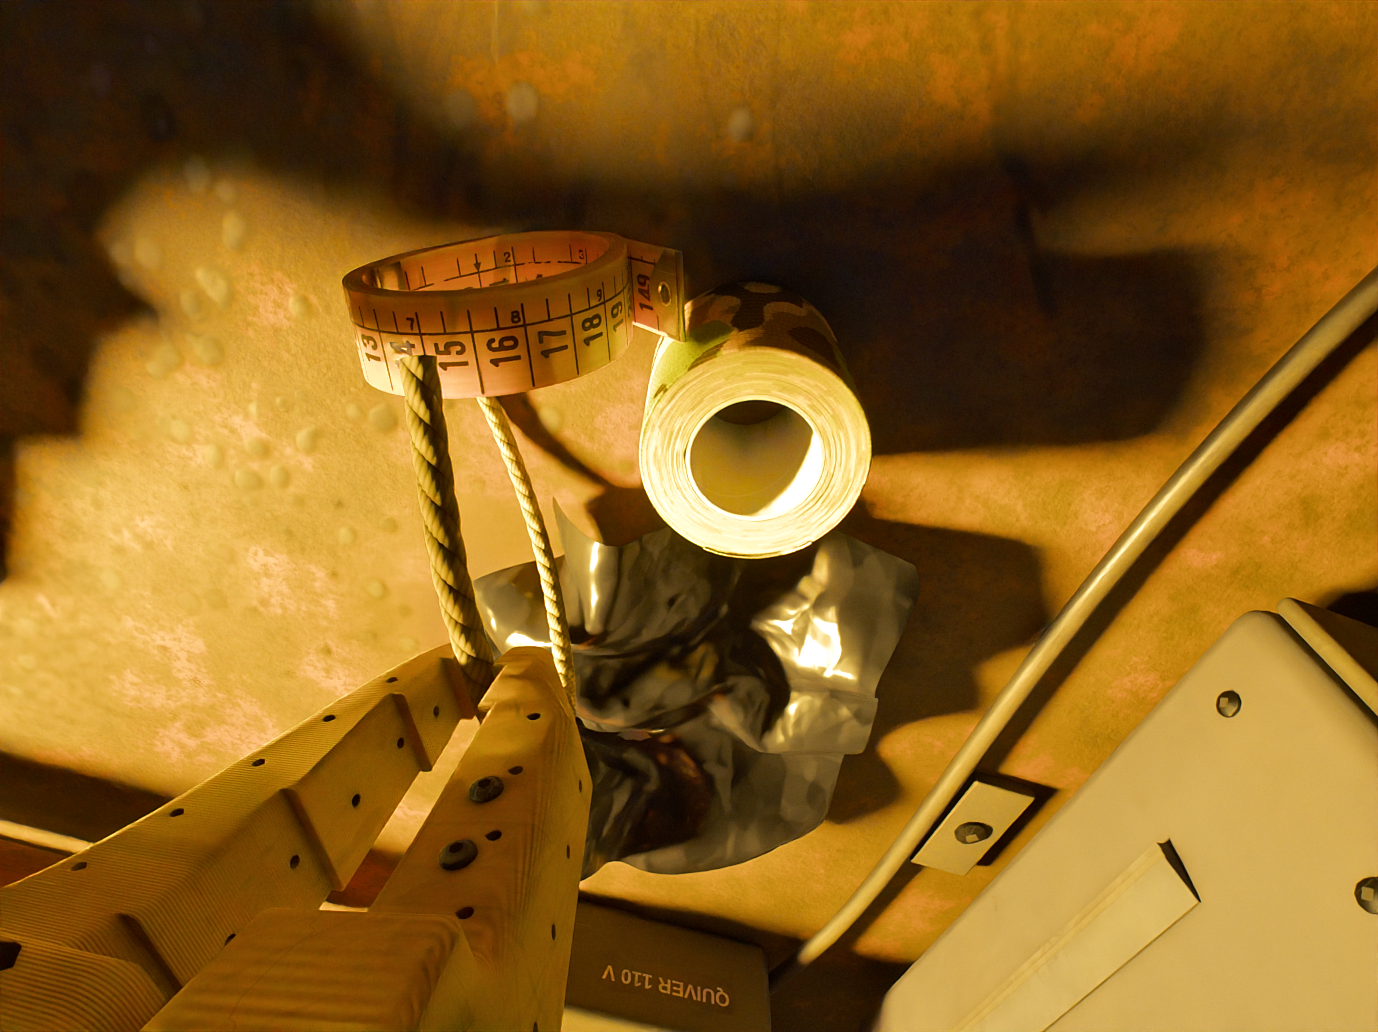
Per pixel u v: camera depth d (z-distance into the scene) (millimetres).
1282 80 173
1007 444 223
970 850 307
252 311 213
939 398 216
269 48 180
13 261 209
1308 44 169
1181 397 213
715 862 285
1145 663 262
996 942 287
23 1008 54
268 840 90
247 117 188
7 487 247
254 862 88
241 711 295
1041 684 268
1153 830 236
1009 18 170
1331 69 171
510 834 80
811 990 376
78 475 243
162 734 304
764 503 186
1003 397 215
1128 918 231
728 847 281
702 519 183
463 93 182
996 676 268
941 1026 302
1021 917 278
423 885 75
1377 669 200
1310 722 199
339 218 199
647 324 188
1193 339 204
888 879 316
